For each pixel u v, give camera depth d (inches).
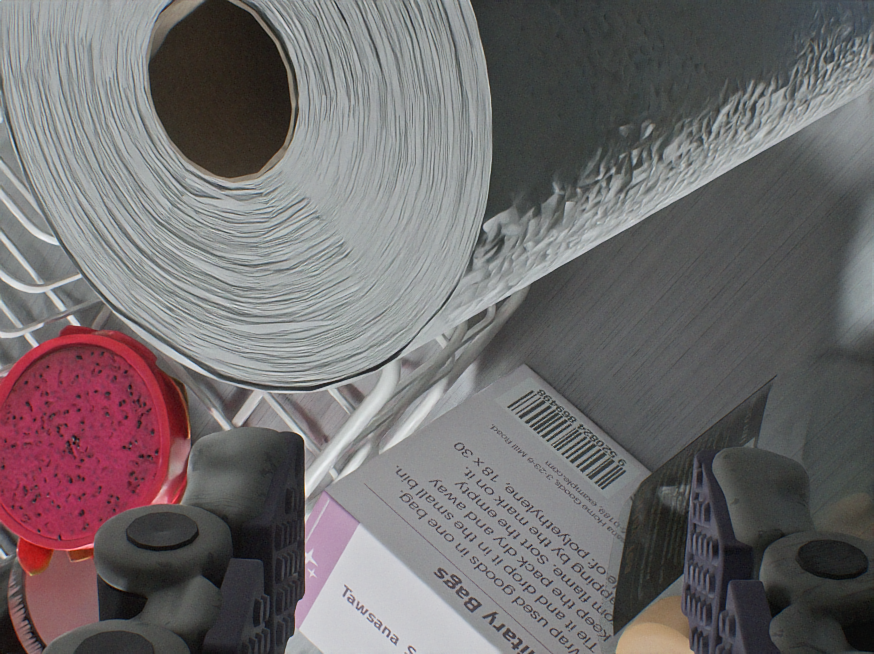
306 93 16.08
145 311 18.05
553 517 27.27
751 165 26.37
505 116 15.24
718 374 27.77
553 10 15.73
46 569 33.66
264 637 8.05
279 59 18.47
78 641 7.34
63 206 18.24
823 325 26.54
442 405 30.92
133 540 8.03
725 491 8.64
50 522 31.09
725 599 8.31
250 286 17.19
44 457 31.24
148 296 17.95
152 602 7.79
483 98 15.09
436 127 15.44
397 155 15.75
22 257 34.17
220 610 7.65
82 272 18.37
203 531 8.14
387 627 25.94
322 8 15.71
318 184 16.32
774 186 26.27
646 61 17.04
